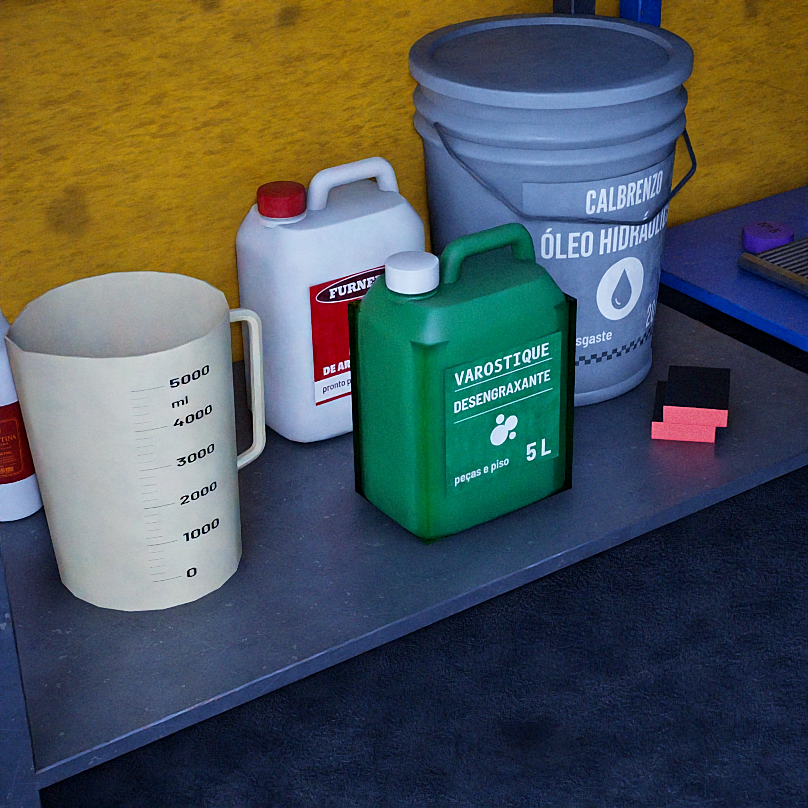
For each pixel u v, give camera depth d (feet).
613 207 5.939
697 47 7.656
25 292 6.189
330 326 5.924
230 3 6.221
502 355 5.346
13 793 4.545
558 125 5.740
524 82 5.842
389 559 5.441
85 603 5.261
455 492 5.458
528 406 5.500
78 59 5.962
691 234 7.765
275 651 5.019
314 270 5.801
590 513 5.659
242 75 6.364
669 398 6.068
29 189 6.043
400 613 5.176
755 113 8.037
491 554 5.453
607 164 5.822
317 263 5.797
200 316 5.322
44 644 5.076
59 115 6.001
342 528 5.611
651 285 6.285
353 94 6.684
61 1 5.845
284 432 6.114
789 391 6.393
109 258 6.335
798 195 8.164
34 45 5.849
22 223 6.078
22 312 5.082
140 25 6.048
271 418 6.159
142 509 5.044
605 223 5.895
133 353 5.454
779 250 7.438
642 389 6.434
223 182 6.495
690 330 6.877
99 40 5.980
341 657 5.060
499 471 5.537
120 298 5.366
